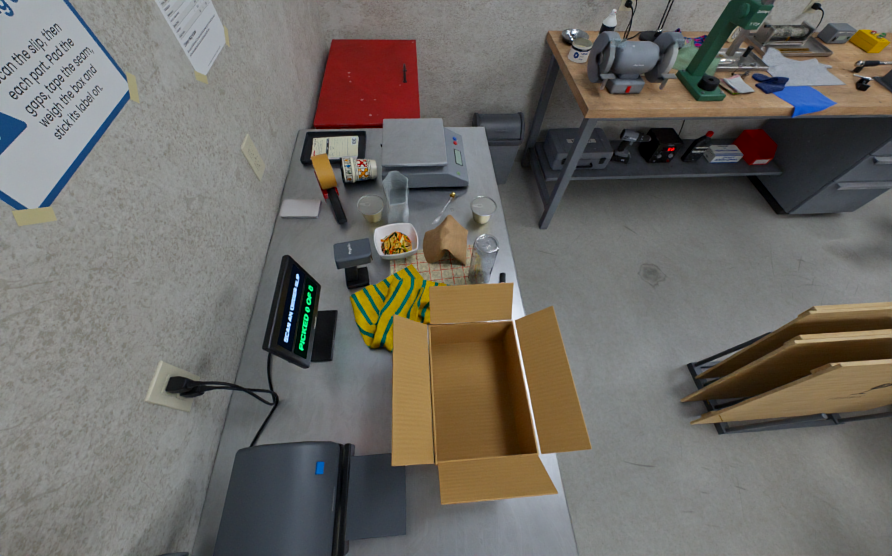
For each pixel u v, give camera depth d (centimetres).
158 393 57.1
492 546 64.9
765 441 159.8
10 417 37.2
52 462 41.1
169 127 63.2
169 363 60.5
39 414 40.0
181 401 62.3
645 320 191.7
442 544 64.8
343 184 115.5
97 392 47.1
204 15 75.3
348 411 76.9
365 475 66.6
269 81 107.8
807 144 218.7
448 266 98.5
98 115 49.1
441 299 72.5
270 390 72.8
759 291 204.9
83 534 44.3
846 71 171.3
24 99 39.9
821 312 118.6
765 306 199.4
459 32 182.2
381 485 65.8
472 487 54.1
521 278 203.8
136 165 55.4
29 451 38.8
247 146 90.8
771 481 151.0
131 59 55.3
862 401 145.6
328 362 82.7
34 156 40.6
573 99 221.0
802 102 153.8
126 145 53.6
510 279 97.4
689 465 153.2
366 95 149.5
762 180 248.3
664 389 171.2
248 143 91.5
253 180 94.4
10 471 37.0
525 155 247.8
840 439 161.5
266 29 107.3
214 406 72.7
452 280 96.0
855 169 197.4
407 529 65.8
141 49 57.5
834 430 163.6
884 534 142.0
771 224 235.0
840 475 153.3
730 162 237.0
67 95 44.8
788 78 157.7
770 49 174.8
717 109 150.0
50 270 41.9
